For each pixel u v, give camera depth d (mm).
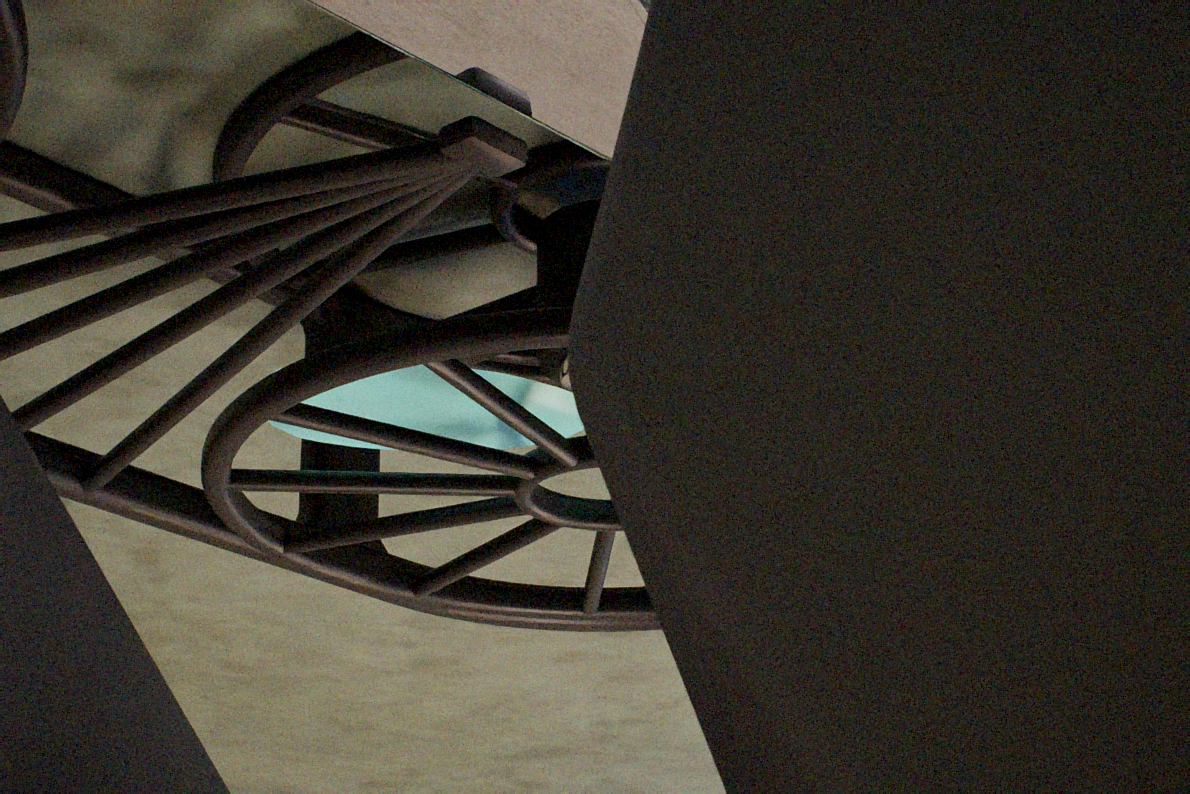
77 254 138
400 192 130
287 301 144
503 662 277
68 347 201
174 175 175
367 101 166
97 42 159
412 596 188
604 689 286
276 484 168
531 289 178
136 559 246
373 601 258
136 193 178
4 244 135
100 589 81
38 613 74
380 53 157
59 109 167
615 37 119
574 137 128
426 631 267
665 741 306
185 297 193
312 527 183
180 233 135
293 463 224
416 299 193
